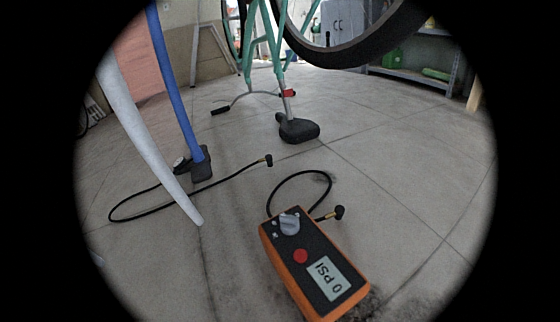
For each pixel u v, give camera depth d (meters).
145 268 0.288
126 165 0.644
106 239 0.340
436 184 0.402
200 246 0.334
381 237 0.315
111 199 0.469
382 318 0.201
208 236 0.353
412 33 0.190
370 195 0.406
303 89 1.271
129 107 0.189
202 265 0.300
